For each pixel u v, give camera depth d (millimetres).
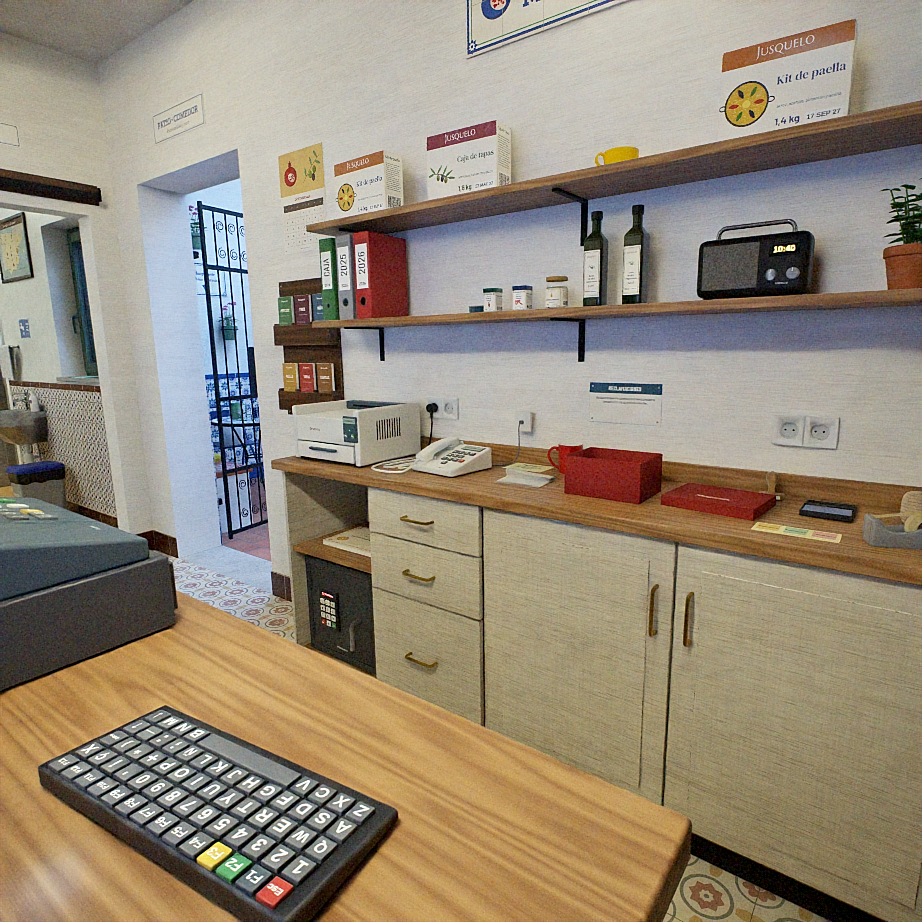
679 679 1449
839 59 1293
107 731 589
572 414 2002
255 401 6081
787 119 1363
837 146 1371
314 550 2305
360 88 2320
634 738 1545
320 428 2172
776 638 1295
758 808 1380
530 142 1934
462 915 394
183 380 3745
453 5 2021
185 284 3694
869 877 1261
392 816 463
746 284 1489
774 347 1610
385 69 2233
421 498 1863
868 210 1442
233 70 2750
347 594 2257
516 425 2097
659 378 1808
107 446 4182
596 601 1546
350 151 2403
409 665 2022
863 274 1468
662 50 1657
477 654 1829
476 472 1994
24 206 3261
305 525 2406
